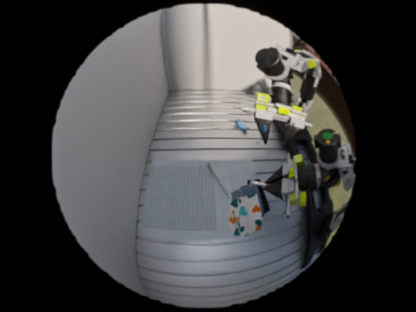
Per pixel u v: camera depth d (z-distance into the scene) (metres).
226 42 0.522
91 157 0.185
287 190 0.233
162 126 0.602
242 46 0.534
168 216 0.373
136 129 0.397
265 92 0.823
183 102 0.728
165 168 0.472
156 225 0.353
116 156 0.283
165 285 0.220
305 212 0.358
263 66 0.190
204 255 0.304
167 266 0.273
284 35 0.341
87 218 0.138
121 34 0.134
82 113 0.143
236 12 0.271
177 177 0.453
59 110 0.055
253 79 0.741
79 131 0.143
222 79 0.759
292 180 0.241
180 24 0.394
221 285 0.231
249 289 0.200
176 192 0.421
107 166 0.243
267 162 0.492
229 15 0.317
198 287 0.233
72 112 0.109
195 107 0.696
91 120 0.176
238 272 0.265
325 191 0.358
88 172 0.173
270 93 0.258
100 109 0.201
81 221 0.114
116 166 0.282
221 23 0.394
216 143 0.543
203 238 0.336
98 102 0.188
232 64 0.657
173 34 0.458
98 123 0.202
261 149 0.542
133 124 0.373
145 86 0.428
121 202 0.287
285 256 0.275
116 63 0.205
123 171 0.316
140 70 0.355
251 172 0.466
